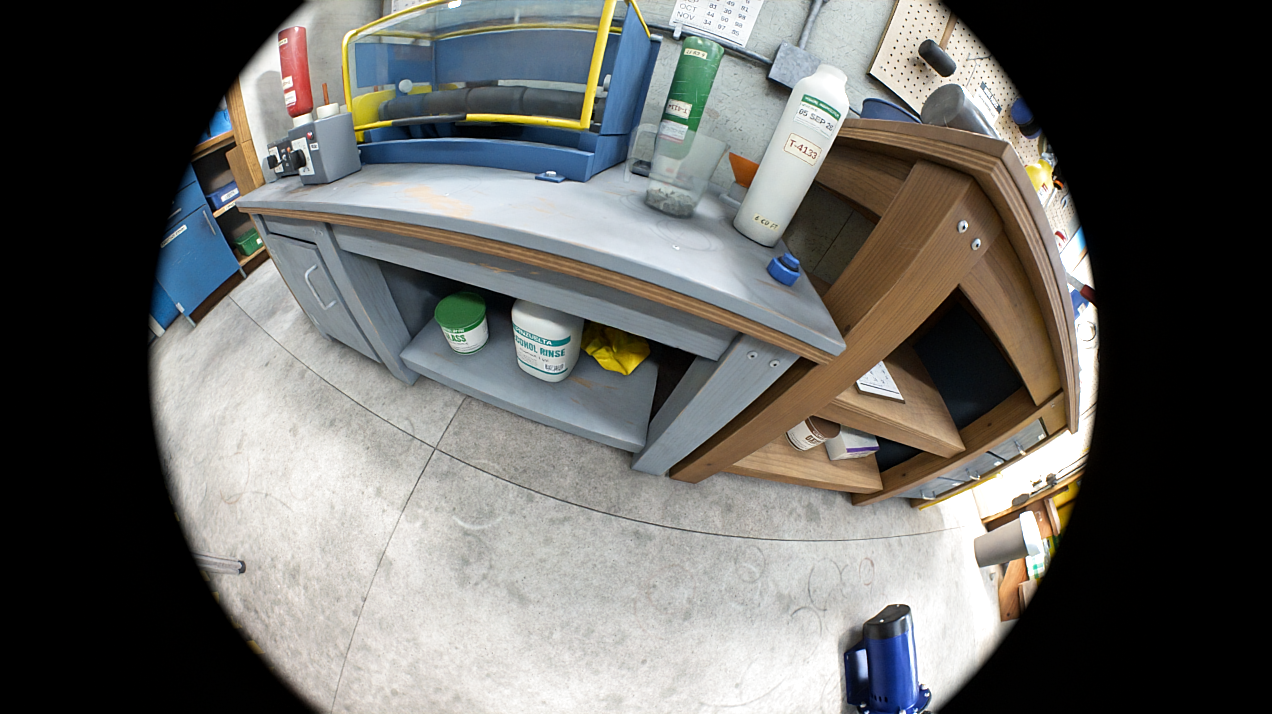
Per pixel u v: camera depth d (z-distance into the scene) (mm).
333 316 494
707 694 319
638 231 263
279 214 226
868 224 577
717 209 425
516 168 346
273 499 306
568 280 300
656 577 525
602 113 321
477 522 518
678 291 233
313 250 314
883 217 202
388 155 327
